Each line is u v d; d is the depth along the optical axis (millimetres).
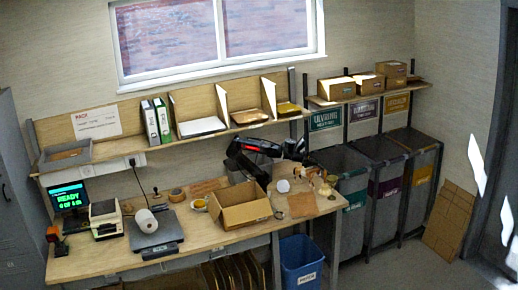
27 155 1917
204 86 2247
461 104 2499
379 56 2737
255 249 2901
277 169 2576
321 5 2420
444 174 2810
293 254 2664
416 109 3002
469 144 2493
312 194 2216
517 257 2268
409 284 2548
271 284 2721
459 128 2566
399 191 2720
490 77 2179
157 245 1812
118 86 2065
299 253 2679
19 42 1715
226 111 2122
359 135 2918
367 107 2819
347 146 2785
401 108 2974
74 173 1873
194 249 1827
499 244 2454
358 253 2794
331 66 2597
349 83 2427
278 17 5708
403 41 2785
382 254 2920
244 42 5638
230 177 2355
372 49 2689
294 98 2491
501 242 2433
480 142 2383
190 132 2080
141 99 2115
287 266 2681
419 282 2549
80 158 1829
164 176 2380
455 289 2400
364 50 2663
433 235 2870
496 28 2022
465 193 2591
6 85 1757
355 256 2829
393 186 2676
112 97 2071
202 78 2261
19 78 1783
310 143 2751
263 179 2182
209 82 2288
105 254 1776
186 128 2142
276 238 2067
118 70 2129
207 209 2165
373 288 2571
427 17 2616
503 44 1988
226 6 5323
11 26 1660
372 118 2878
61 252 1739
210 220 2060
